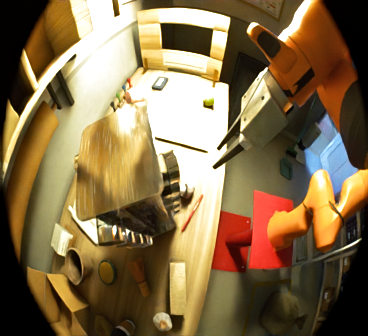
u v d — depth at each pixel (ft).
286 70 0.347
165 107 2.152
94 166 0.532
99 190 0.486
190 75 2.745
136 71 2.819
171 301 0.905
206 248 1.354
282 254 1.562
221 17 1.620
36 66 0.449
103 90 1.975
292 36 0.273
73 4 0.330
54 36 0.468
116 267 1.170
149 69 2.845
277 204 1.952
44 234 0.878
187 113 2.105
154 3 2.426
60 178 1.296
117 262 1.198
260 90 0.546
